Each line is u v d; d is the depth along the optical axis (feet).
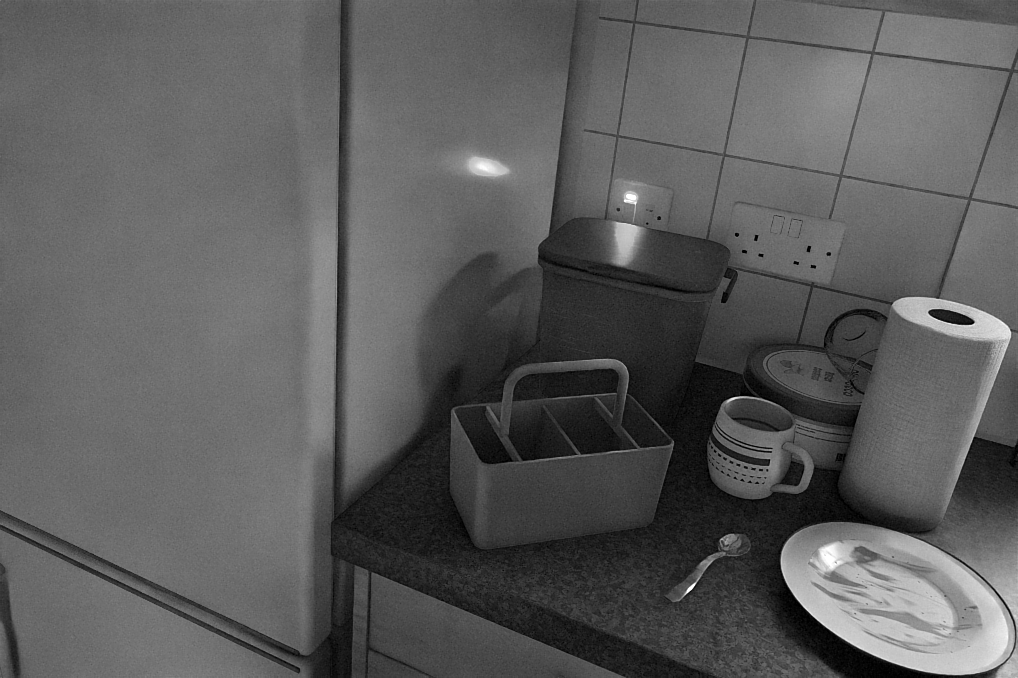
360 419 2.830
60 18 2.411
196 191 2.413
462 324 3.404
